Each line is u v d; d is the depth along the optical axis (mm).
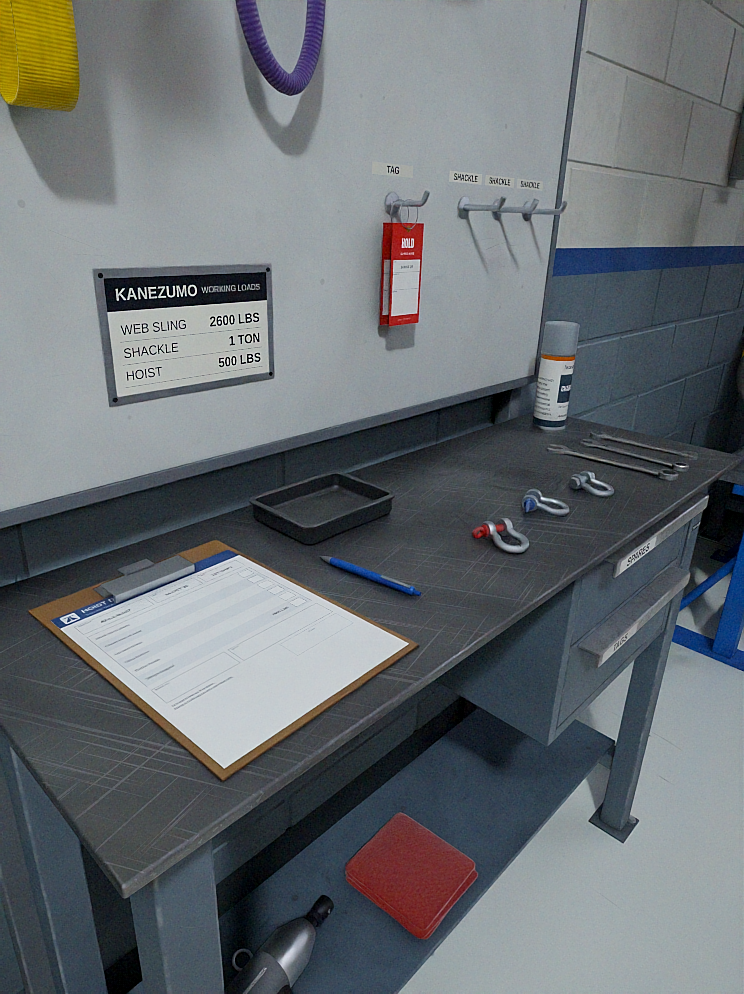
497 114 1112
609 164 1553
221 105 761
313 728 533
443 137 1035
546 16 1132
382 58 907
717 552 2843
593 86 1414
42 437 721
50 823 752
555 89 1209
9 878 875
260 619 669
